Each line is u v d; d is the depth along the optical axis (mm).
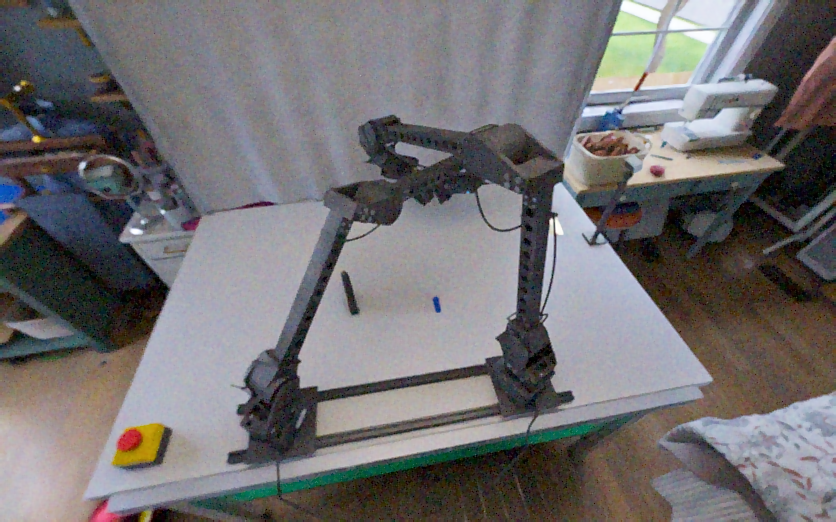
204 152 1093
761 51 1793
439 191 1009
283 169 1187
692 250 2219
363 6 896
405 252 1111
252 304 967
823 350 1827
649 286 2120
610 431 1160
